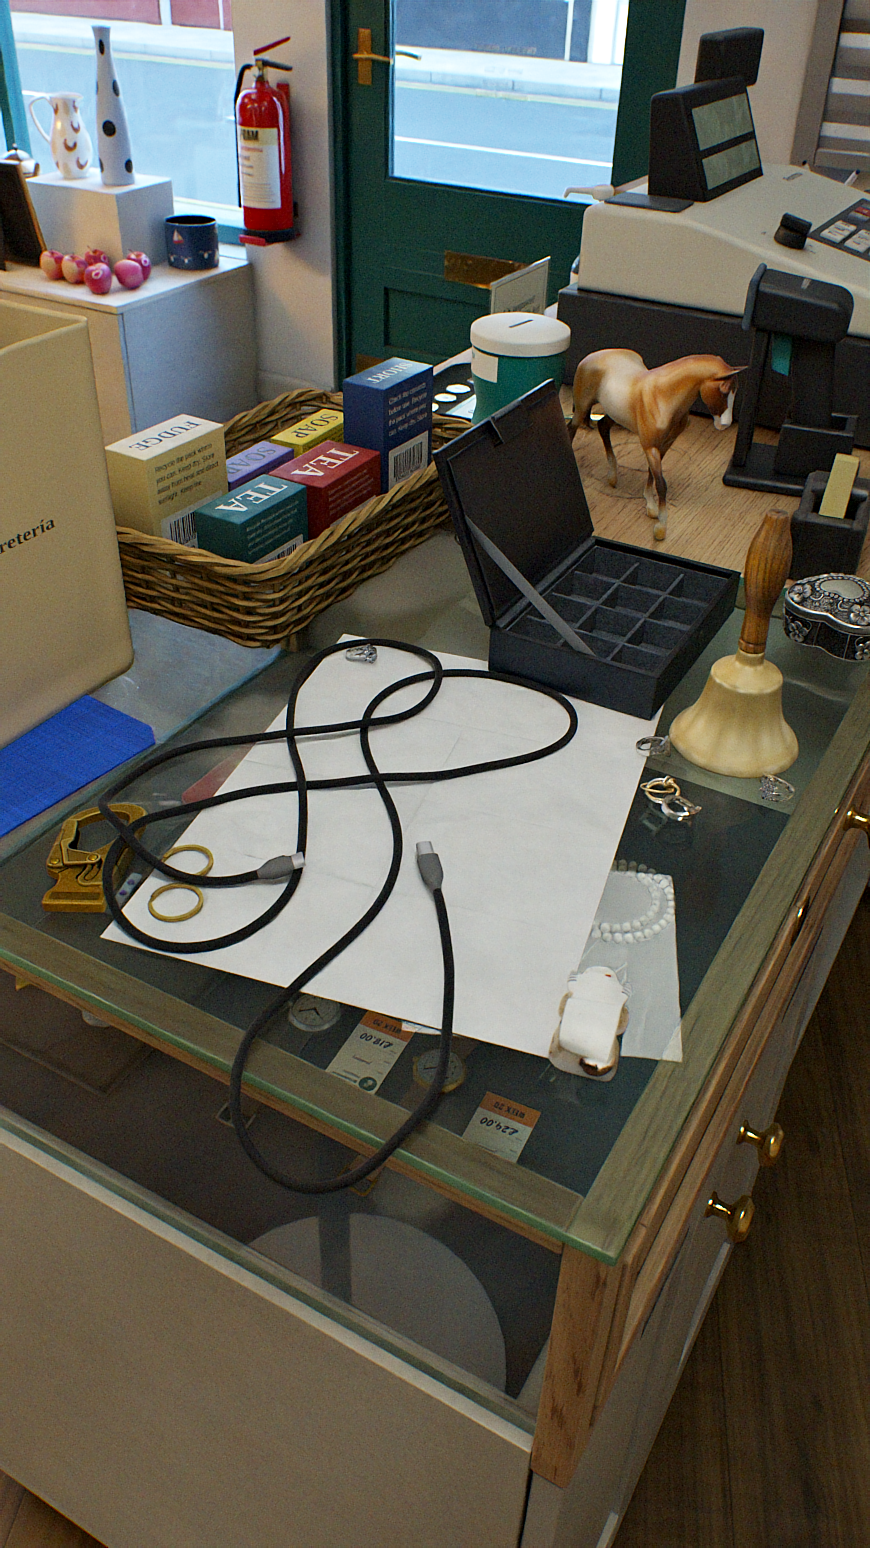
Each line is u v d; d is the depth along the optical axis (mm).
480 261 3331
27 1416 1037
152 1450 912
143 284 3403
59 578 745
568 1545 739
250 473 952
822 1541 1232
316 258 3530
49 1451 1059
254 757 750
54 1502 1143
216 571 815
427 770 744
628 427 1022
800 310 1035
